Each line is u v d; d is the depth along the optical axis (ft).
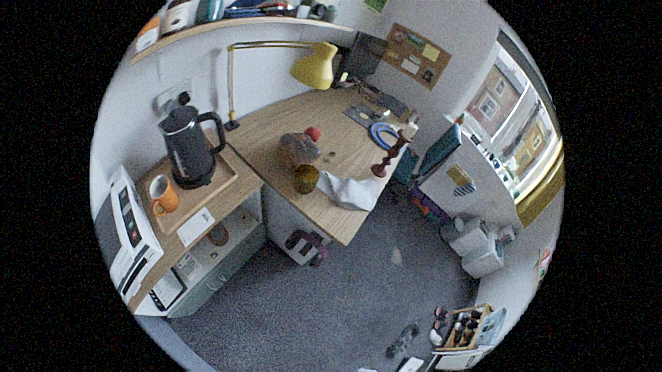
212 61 1.389
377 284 3.876
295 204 1.919
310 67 1.466
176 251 1.063
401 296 3.769
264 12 1.198
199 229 1.285
